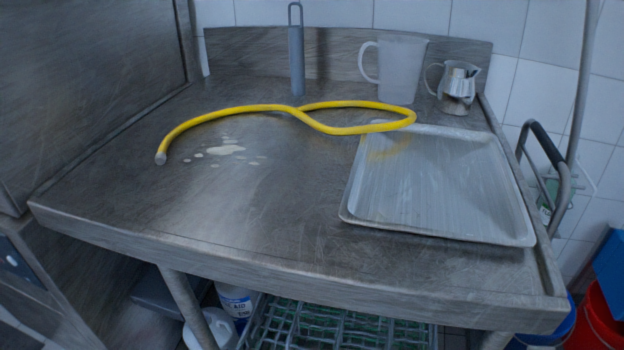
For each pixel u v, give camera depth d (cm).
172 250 40.4
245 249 40.7
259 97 82.2
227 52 95.0
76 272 60.7
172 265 42.6
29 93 47.3
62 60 52.8
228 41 92.9
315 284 36.8
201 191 50.5
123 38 67.5
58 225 46.9
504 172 51.4
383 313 37.1
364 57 86.8
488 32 75.8
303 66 78.6
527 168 94.3
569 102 79.0
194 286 81.5
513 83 81.3
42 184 53.1
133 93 75.0
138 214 46.0
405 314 36.3
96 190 50.9
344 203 44.8
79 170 56.3
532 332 33.5
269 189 50.8
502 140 61.4
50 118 52.9
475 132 62.5
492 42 76.9
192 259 40.3
